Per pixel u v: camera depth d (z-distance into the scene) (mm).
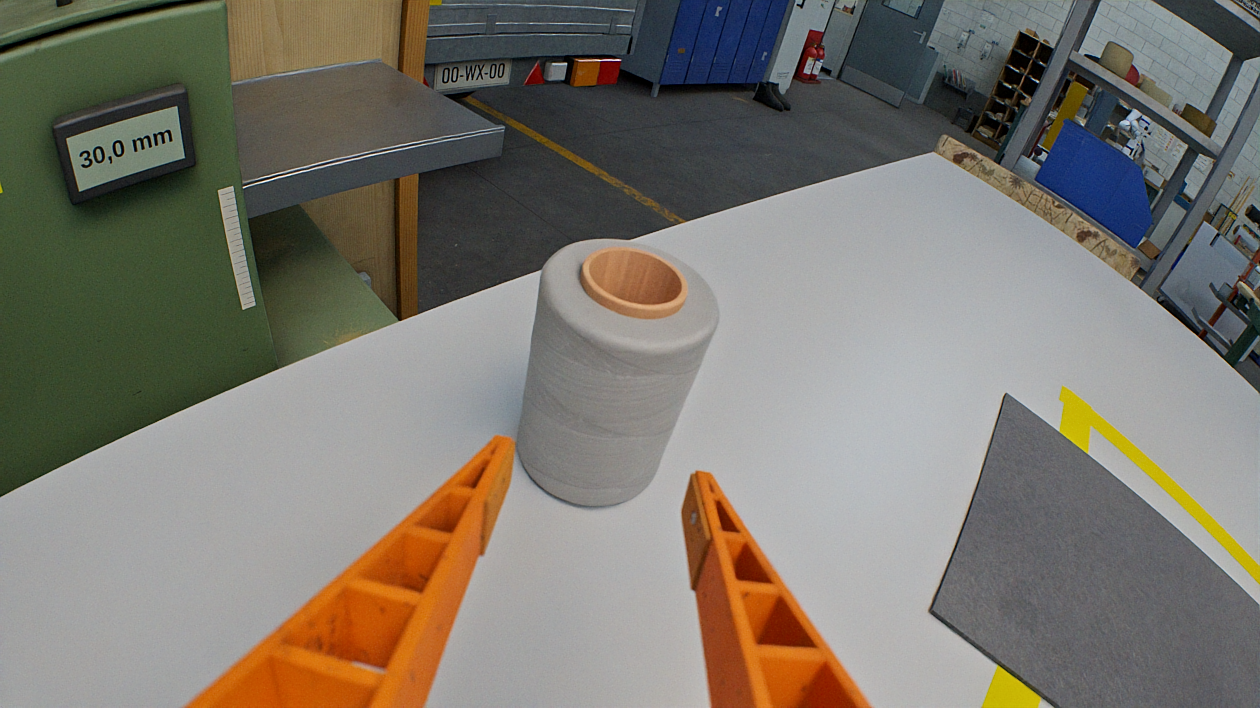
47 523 135
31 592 116
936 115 7414
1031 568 221
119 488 156
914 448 272
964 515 243
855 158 3999
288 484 181
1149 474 307
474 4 1649
